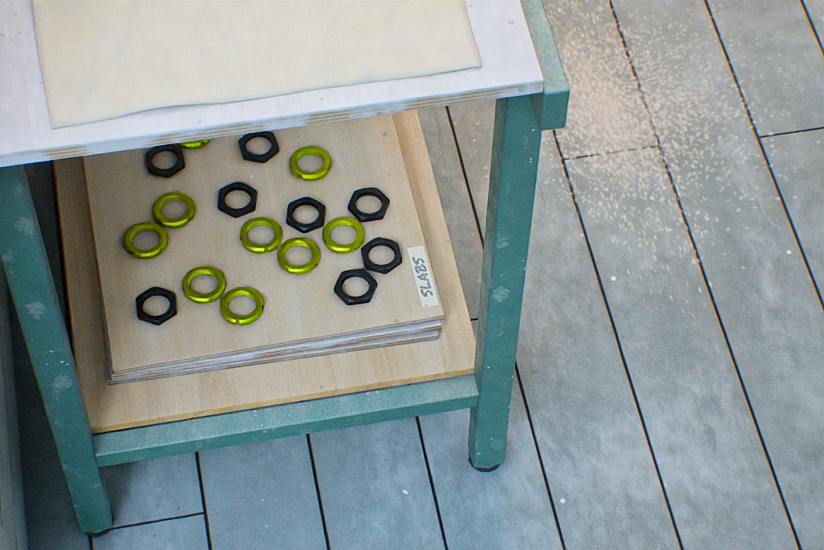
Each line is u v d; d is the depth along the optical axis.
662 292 2.535
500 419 2.266
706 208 2.619
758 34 2.809
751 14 2.833
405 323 2.221
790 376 2.461
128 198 2.315
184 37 1.658
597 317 2.510
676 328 2.502
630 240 2.585
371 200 2.318
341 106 1.616
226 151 2.360
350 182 2.334
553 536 2.320
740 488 2.363
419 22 1.672
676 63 2.774
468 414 2.420
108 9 1.673
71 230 2.330
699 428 2.413
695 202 2.625
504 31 1.669
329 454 2.383
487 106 2.722
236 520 2.327
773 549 2.315
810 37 2.807
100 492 2.225
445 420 2.414
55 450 2.382
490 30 1.670
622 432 2.408
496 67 1.644
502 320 2.078
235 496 2.347
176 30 1.662
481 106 2.722
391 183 2.334
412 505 2.343
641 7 2.839
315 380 2.208
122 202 2.311
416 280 2.249
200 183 2.330
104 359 2.221
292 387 2.202
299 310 2.222
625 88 2.745
